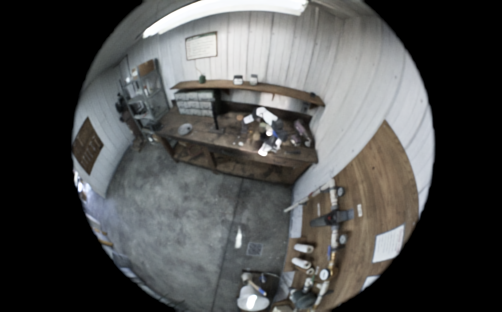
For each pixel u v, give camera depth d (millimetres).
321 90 1087
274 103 1391
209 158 1459
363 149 466
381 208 218
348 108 677
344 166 664
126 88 1288
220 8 338
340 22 373
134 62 848
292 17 550
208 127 1279
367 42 234
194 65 1087
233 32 776
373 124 410
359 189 431
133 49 620
